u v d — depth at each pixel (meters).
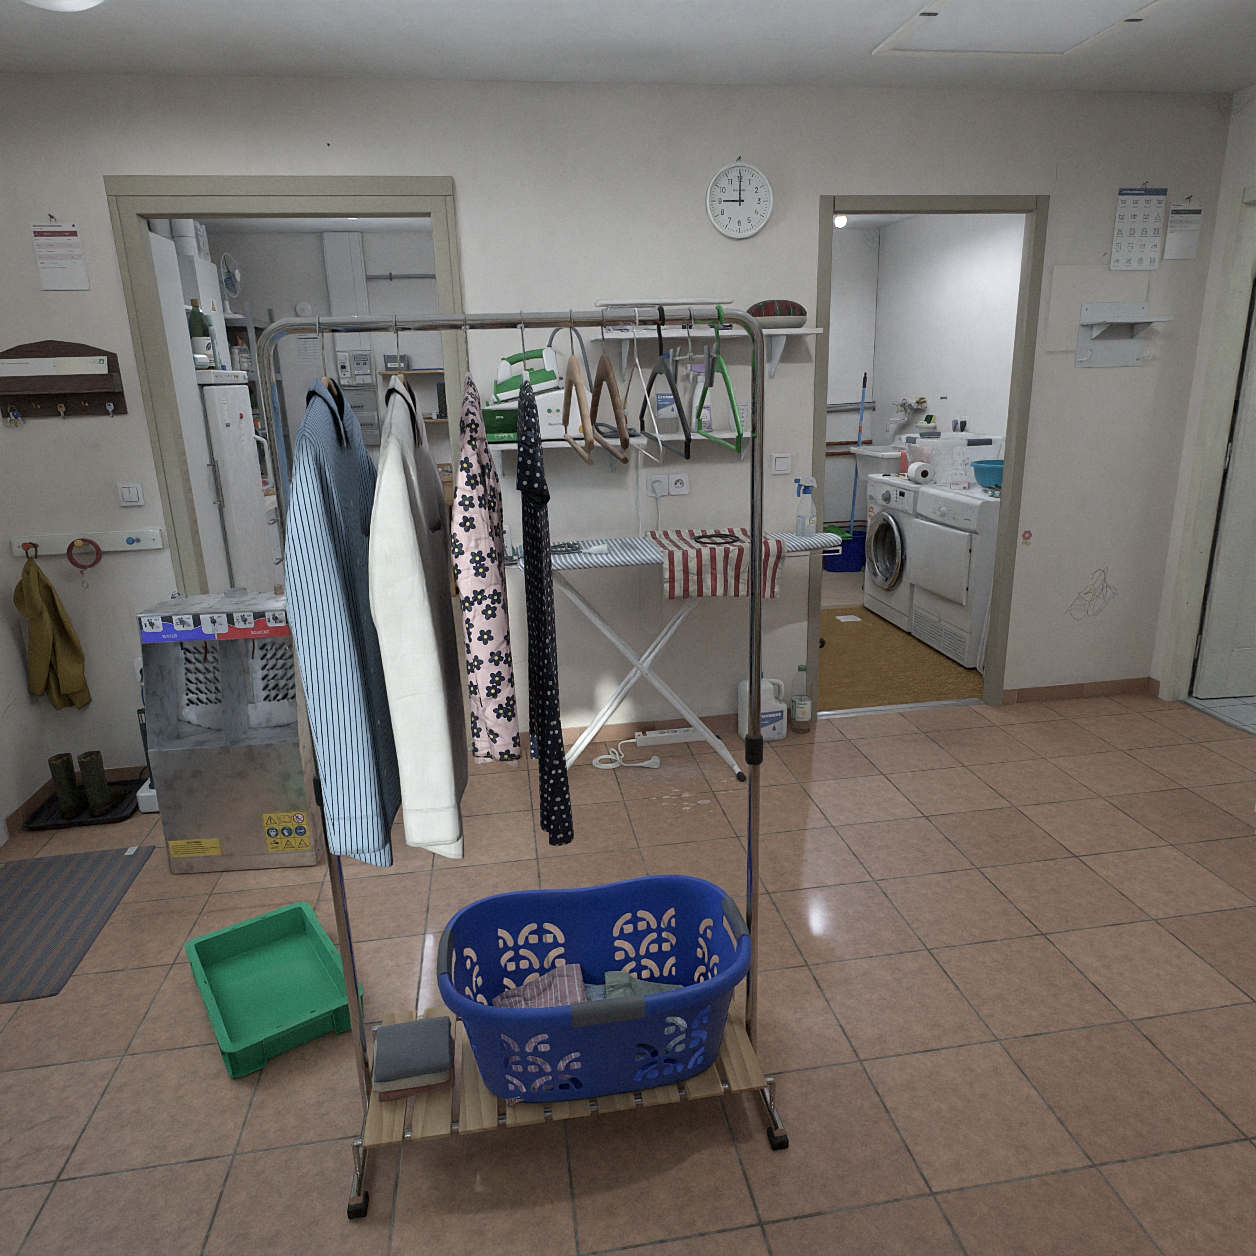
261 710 2.841
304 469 1.192
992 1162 1.667
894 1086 1.850
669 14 2.442
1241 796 3.023
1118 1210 1.565
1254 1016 2.015
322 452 1.225
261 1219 1.598
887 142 3.184
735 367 3.318
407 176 2.959
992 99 3.201
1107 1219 1.550
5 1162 1.734
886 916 2.424
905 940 2.320
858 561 6.507
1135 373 3.578
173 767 2.641
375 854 1.399
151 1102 1.869
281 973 2.260
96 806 3.110
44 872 2.769
